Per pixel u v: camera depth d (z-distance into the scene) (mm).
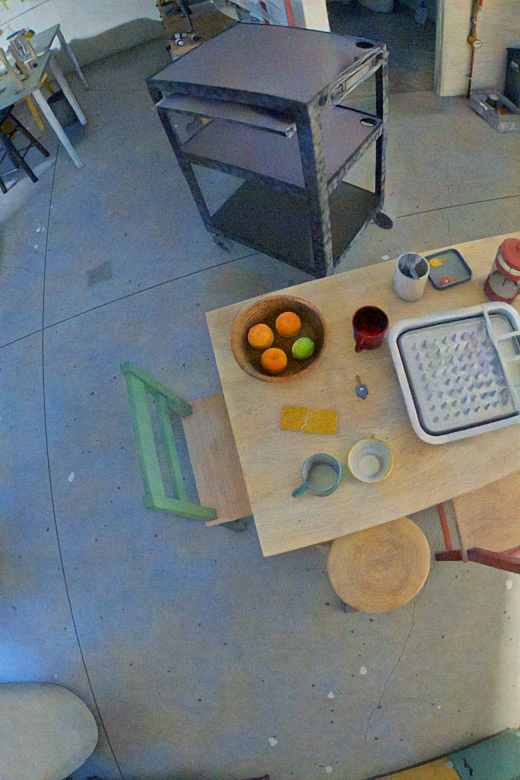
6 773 784
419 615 1461
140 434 1035
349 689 1395
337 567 1189
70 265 2412
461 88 2433
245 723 1400
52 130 3165
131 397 1071
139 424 1049
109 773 1345
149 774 1334
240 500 1308
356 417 1043
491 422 929
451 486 941
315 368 1107
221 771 1314
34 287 2411
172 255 2282
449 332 1035
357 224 1916
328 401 1070
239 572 1652
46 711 1218
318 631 1512
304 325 1138
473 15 1799
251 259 2179
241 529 1668
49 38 2398
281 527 981
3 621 1705
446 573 1501
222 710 1436
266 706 1420
